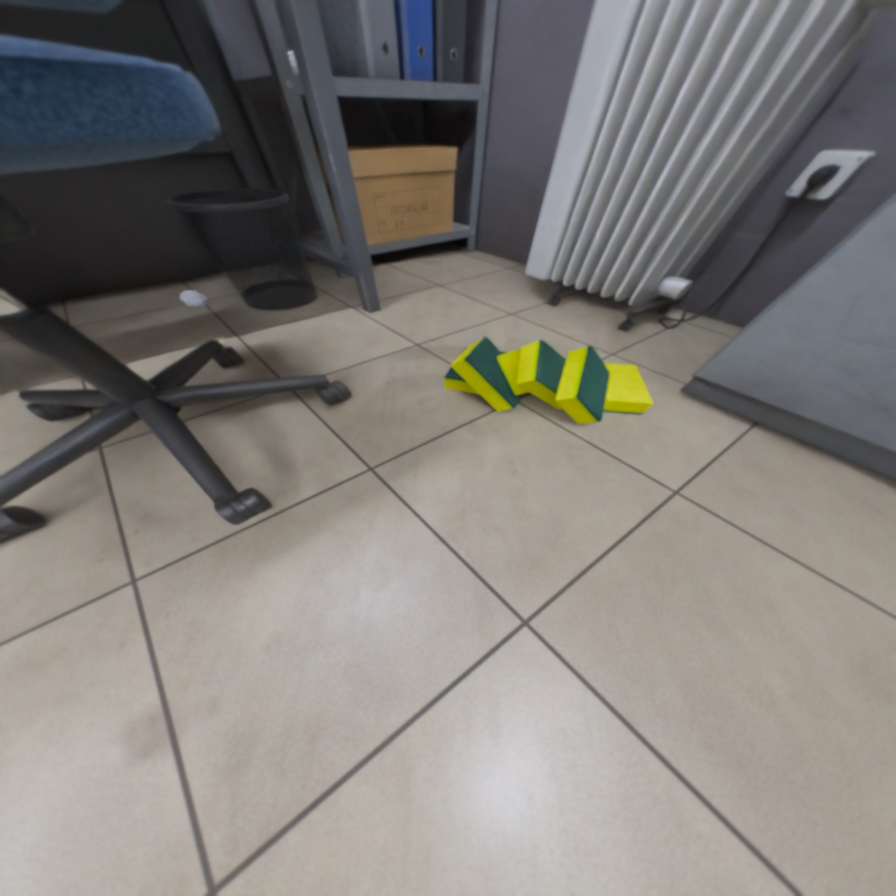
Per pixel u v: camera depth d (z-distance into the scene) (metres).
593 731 0.277
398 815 0.244
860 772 0.260
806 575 0.373
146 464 0.489
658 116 0.523
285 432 0.540
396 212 0.984
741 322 0.806
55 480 0.467
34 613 0.342
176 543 0.399
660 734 0.276
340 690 0.297
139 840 0.235
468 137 1.009
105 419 0.416
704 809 0.246
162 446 0.516
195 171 0.871
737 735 0.276
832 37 0.411
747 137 0.478
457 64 0.812
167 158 0.826
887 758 0.266
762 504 0.441
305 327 0.809
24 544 0.397
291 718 0.283
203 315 0.856
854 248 0.339
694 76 0.461
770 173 0.622
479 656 0.316
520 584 0.365
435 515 0.428
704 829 0.239
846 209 0.585
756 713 0.286
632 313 0.737
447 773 0.260
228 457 0.500
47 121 0.154
